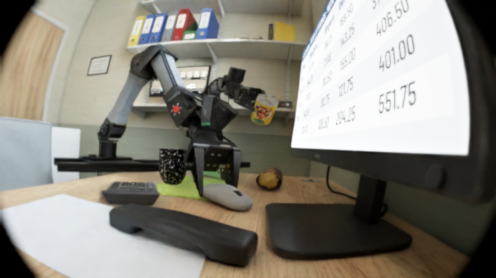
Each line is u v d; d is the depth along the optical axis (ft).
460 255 0.483
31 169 1.854
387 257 0.633
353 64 0.709
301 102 1.728
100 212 0.921
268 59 5.567
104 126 2.152
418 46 0.332
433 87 0.297
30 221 0.566
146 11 5.958
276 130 5.491
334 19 0.951
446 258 0.502
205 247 0.649
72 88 6.101
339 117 0.820
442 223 0.864
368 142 0.554
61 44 5.387
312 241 0.778
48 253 0.422
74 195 1.087
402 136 0.395
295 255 0.683
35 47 4.277
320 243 0.755
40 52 4.570
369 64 0.579
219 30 5.667
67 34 5.498
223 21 5.670
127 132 5.822
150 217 0.718
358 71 0.663
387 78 0.473
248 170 5.513
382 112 0.493
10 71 3.544
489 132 0.175
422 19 0.299
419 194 1.176
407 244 0.668
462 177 0.212
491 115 0.174
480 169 0.180
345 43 0.796
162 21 4.793
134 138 5.796
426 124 0.317
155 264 0.569
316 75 1.298
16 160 1.627
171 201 1.356
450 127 0.251
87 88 6.027
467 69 0.205
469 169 0.201
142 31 4.828
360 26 0.635
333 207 1.299
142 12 5.971
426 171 0.304
